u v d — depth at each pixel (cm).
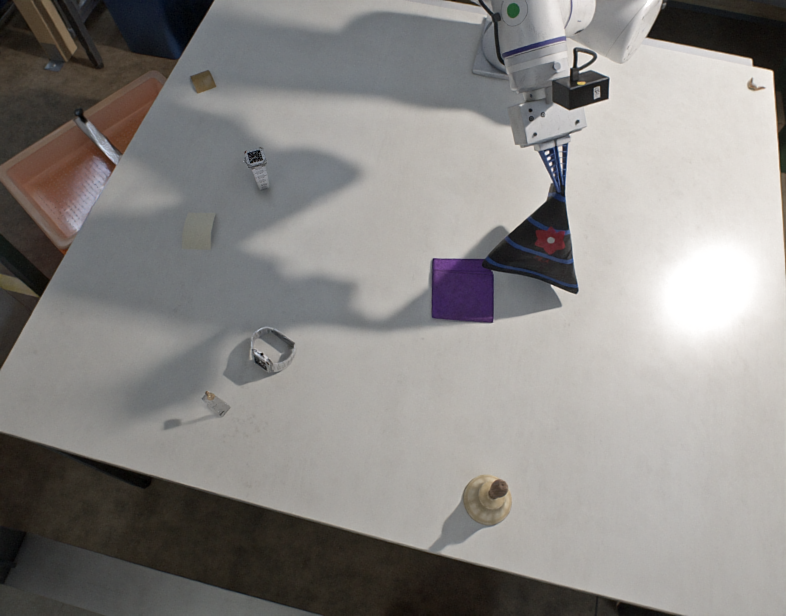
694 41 256.3
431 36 149.8
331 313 115.1
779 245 123.7
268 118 136.8
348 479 101.3
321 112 137.9
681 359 111.9
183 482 100.6
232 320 114.1
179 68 143.7
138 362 110.1
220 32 149.5
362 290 117.4
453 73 144.1
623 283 119.0
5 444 174.6
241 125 135.8
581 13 96.7
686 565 95.9
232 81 141.9
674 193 129.2
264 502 99.4
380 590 159.2
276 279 118.2
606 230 124.6
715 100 141.8
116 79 241.0
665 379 110.1
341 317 114.8
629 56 126.4
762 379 110.4
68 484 169.9
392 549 163.9
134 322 113.6
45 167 193.5
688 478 102.1
